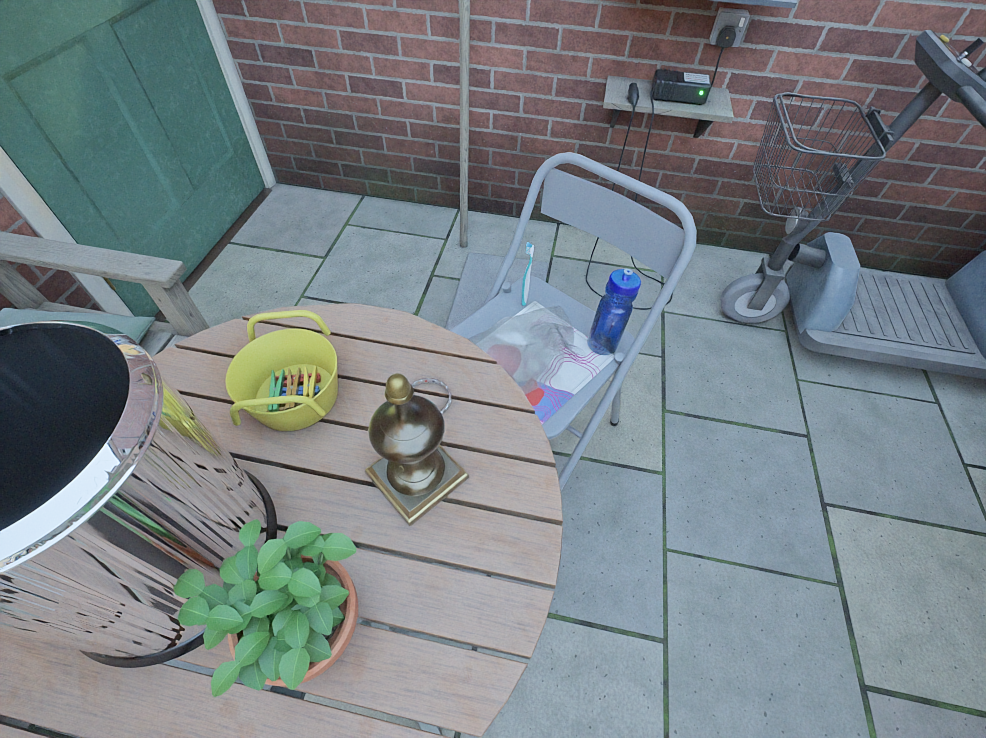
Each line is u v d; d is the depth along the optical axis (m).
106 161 1.514
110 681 0.529
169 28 1.652
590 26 1.606
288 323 0.845
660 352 1.762
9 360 0.456
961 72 1.075
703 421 1.591
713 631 1.221
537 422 0.737
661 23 1.562
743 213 1.997
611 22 1.586
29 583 0.351
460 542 0.627
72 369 0.488
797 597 1.274
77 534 0.353
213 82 1.872
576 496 1.426
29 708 0.513
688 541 1.355
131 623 0.457
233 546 0.530
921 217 1.867
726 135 1.781
